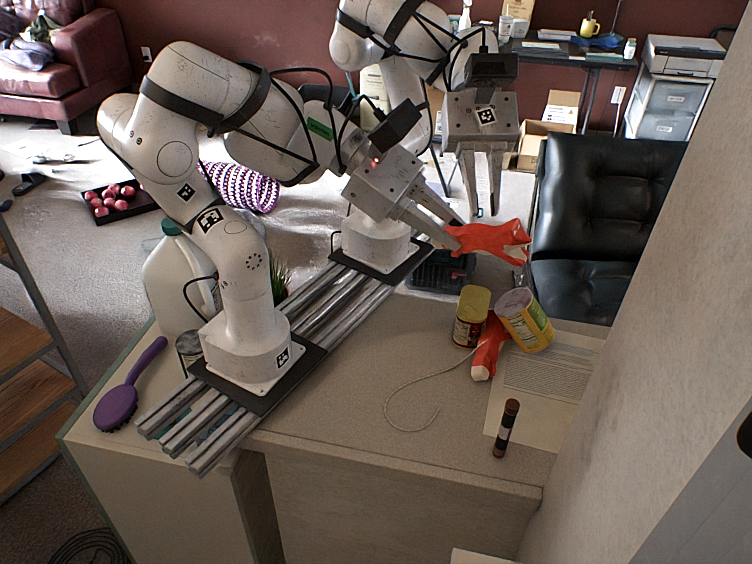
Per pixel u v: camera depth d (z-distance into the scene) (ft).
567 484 2.231
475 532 3.093
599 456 1.865
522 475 2.723
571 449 2.255
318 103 2.521
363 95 2.309
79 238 9.494
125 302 8.203
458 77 2.708
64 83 12.146
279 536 4.344
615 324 1.918
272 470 3.161
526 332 3.212
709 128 1.383
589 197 7.111
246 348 2.868
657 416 1.427
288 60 13.455
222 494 3.210
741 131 1.210
